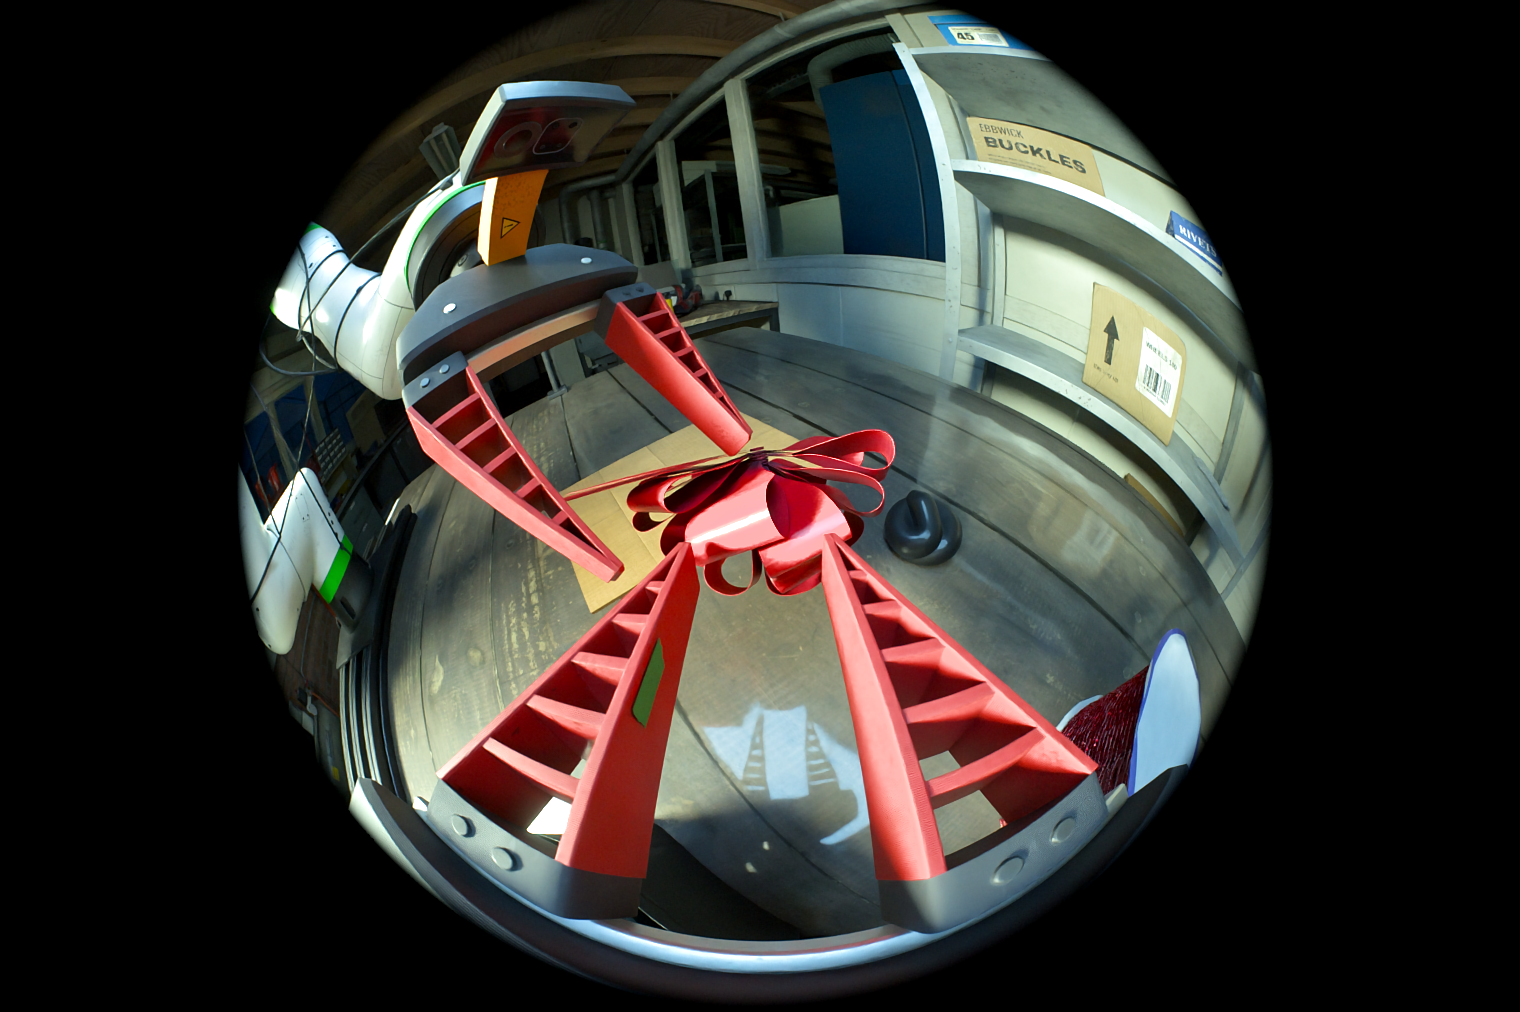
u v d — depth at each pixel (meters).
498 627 0.217
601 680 0.050
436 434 0.061
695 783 0.130
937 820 0.082
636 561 0.272
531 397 3.894
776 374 0.601
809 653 0.197
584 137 0.052
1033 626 0.167
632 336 0.135
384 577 0.202
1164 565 0.115
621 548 0.286
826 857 0.080
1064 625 0.155
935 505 0.240
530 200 0.070
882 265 0.901
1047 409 0.649
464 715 0.134
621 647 0.064
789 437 0.405
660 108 1.018
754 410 0.484
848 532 0.107
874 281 0.962
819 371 0.596
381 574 0.202
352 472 0.878
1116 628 0.120
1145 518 0.183
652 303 0.151
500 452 0.089
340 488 0.681
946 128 0.304
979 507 0.276
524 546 0.303
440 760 0.079
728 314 1.353
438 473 0.526
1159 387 0.146
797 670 0.189
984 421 0.406
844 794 0.116
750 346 0.794
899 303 0.944
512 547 0.303
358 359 0.072
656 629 0.061
